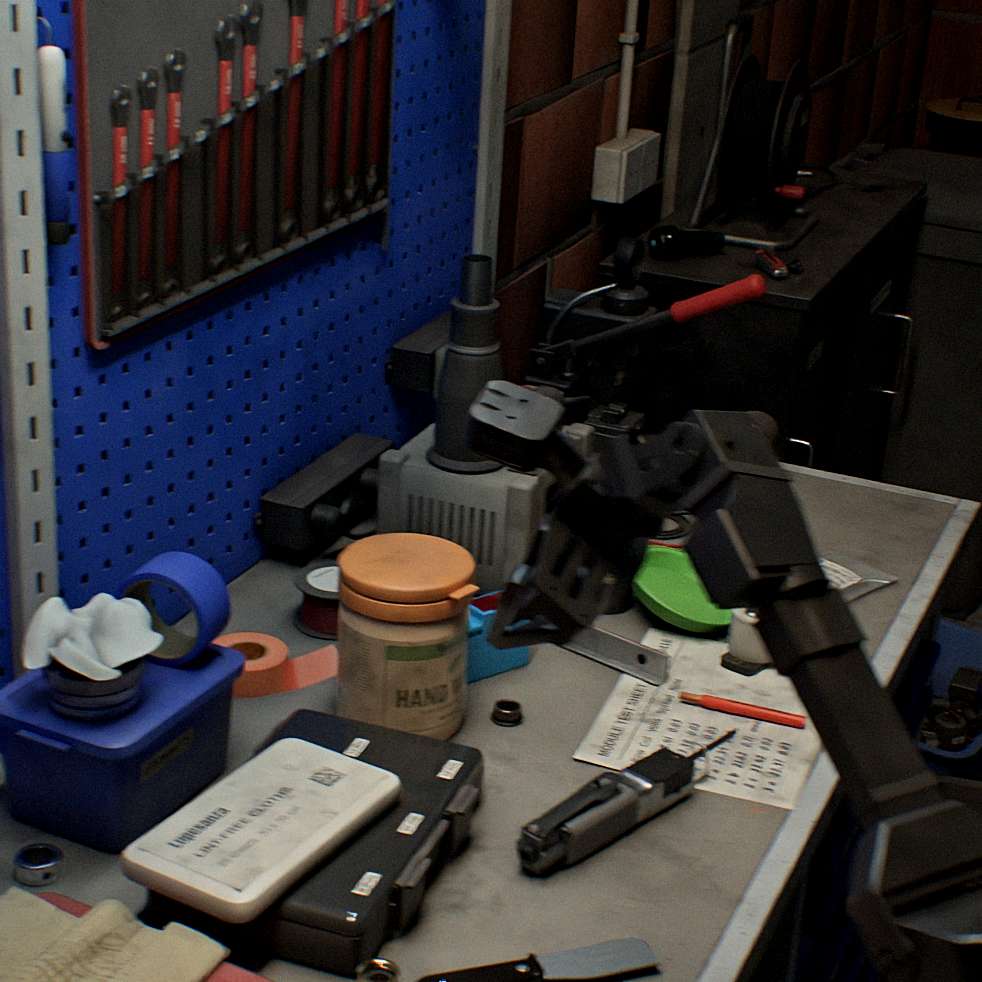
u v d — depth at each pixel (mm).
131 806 1585
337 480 2152
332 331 2180
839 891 1965
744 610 1954
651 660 1926
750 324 3007
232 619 2001
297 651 1944
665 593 2058
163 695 1618
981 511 3973
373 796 1556
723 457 1051
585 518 1124
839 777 999
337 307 2179
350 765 1592
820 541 2273
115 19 1654
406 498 2063
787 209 3405
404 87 2223
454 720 1792
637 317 2386
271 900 1442
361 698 1762
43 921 1399
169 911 1496
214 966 1367
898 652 2018
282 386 2193
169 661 1660
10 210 1558
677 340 3066
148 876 1451
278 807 1527
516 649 1927
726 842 1665
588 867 1618
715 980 1486
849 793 994
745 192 3533
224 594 1665
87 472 1766
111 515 1821
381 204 2186
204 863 1450
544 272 2927
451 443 2033
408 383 2343
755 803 1727
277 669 1854
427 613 1716
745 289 2273
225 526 2038
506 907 1559
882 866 950
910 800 983
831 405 3470
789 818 1707
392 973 1439
